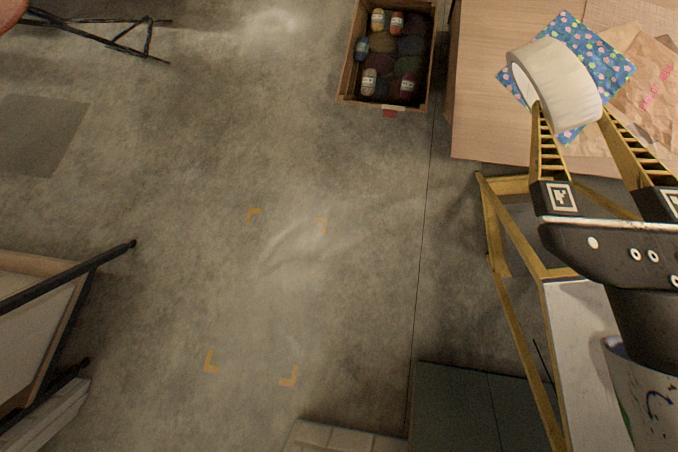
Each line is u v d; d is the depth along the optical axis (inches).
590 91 7.88
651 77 19.60
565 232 5.92
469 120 19.12
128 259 45.77
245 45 58.50
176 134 52.52
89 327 42.81
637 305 4.99
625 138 7.72
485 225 42.42
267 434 38.34
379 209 47.48
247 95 54.80
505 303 33.64
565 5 22.00
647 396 4.17
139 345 41.94
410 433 31.75
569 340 18.26
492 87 19.88
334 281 44.14
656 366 4.48
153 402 39.72
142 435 38.58
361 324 42.22
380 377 40.11
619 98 19.15
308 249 45.70
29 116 54.31
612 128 8.11
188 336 42.18
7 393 33.41
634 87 19.39
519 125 18.94
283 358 41.06
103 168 50.71
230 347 41.63
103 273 45.18
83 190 49.52
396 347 41.21
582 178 48.44
